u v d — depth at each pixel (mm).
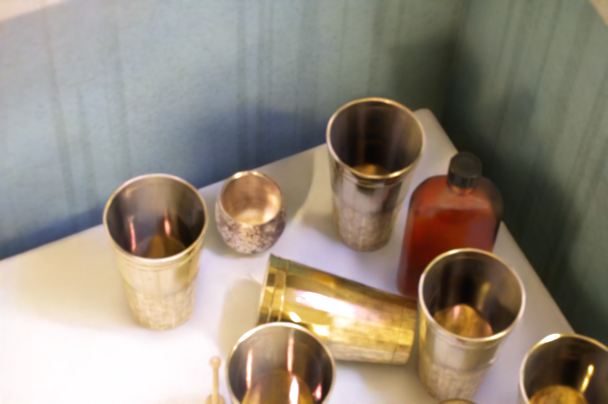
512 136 1614
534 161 1583
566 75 1446
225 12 1434
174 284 1350
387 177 1367
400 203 1441
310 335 1265
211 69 1496
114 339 1429
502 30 1546
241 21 1456
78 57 1385
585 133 1451
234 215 1509
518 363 1440
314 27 1521
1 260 1591
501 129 1635
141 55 1426
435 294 1360
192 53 1460
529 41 1496
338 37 1555
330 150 1380
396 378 1423
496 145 1663
